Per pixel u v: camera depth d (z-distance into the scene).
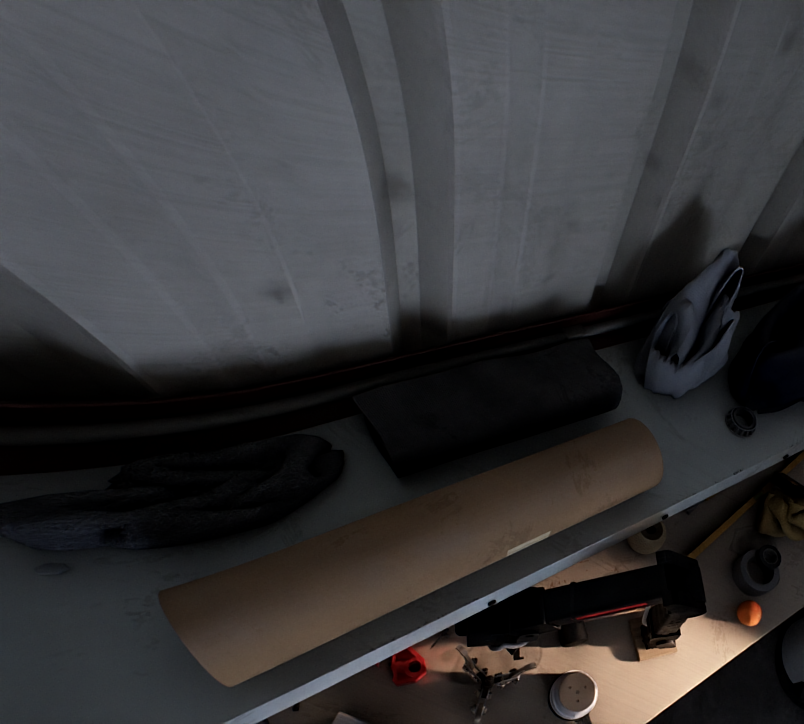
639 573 0.809
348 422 0.722
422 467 0.702
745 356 0.945
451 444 0.710
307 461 0.637
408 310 0.709
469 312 0.728
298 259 0.545
